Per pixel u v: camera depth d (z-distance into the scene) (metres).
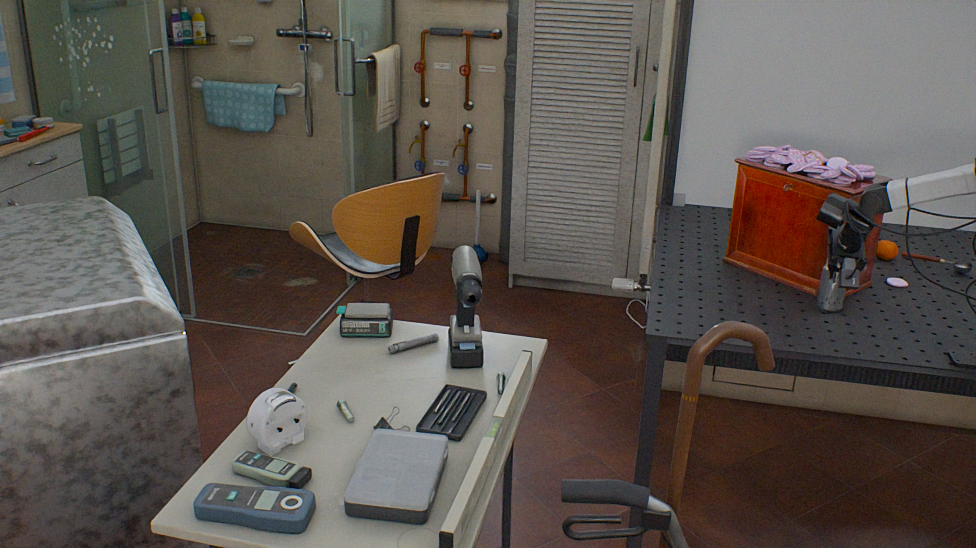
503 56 4.192
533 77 3.750
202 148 4.751
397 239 2.861
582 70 3.690
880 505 2.648
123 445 1.708
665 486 2.723
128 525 1.774
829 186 2.113
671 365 3.251
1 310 1.565
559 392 3.253
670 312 2.101
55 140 3.264
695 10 2.684
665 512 1.239
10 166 3.046
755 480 2.761
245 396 3.160
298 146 4.615
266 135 4.634
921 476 2.793
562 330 3.744
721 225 2.718
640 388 3.296
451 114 4.359
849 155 2.741
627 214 3.875
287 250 4.550
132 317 1.644
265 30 4.417
